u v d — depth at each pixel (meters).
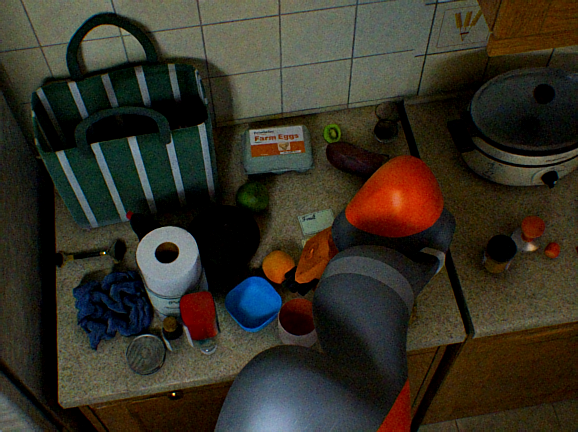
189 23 1.482
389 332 0.988
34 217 1.607
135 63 1.550
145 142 1.432
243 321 1.521
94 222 1.622
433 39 1.639
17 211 1.483
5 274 1.344
